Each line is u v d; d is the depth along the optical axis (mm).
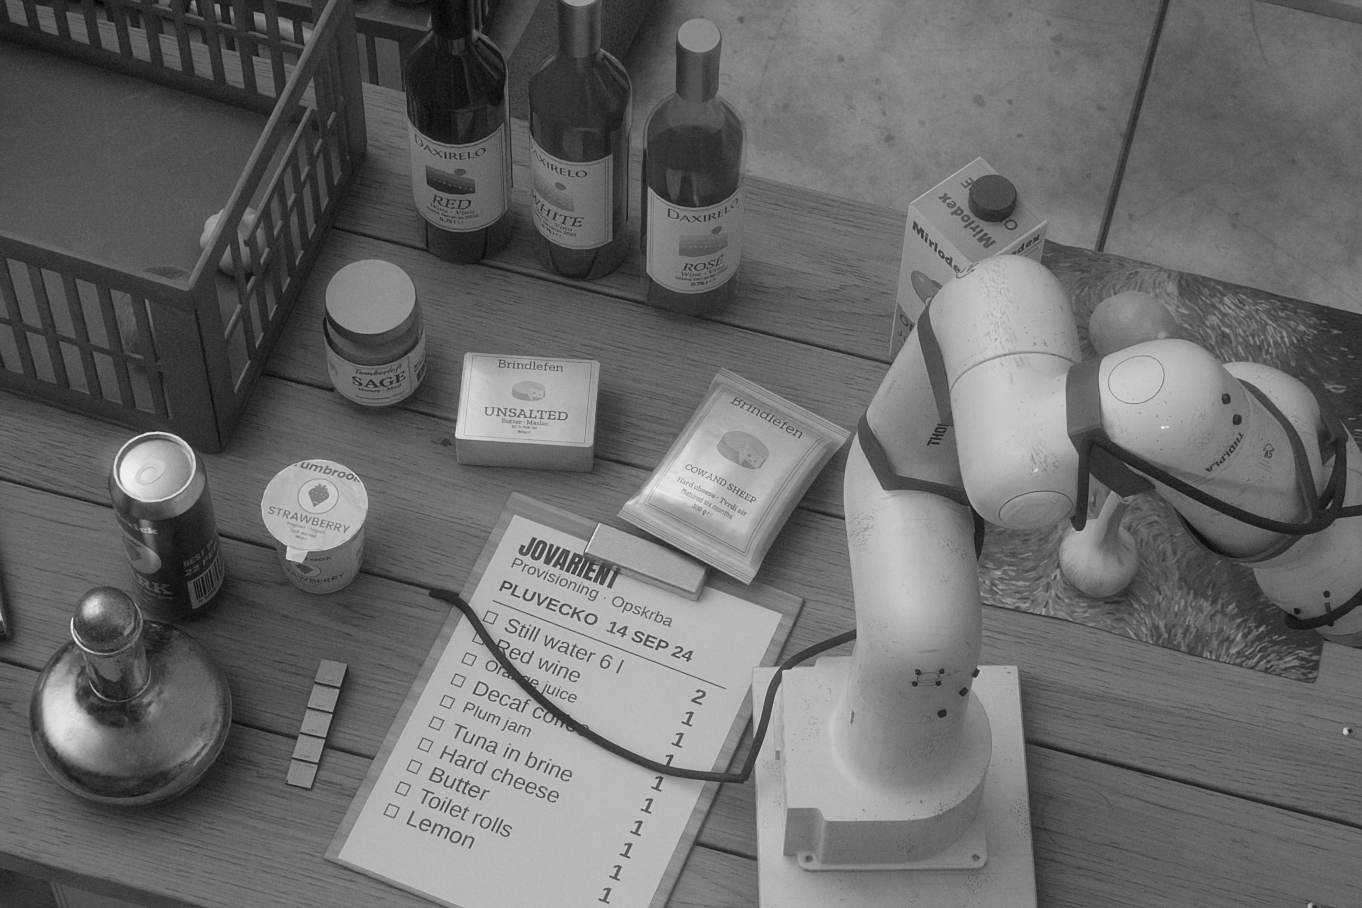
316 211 2553
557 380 2494
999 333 1978
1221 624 2445
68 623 2426
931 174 3695
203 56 2689
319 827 2349
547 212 2522
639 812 2355
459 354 2551
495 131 2466
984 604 2451
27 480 2487
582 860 2336
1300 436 2018
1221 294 2588
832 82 3757
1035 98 3751
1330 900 2338
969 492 1966
